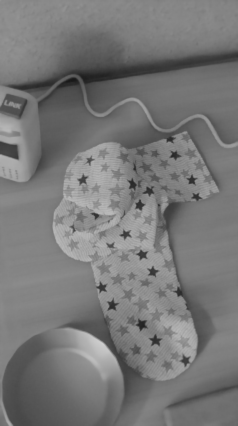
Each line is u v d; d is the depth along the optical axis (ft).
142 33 2.201
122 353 1.908
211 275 2.040
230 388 1.861
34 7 1.952
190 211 2.124
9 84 2.291
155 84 2.317
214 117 2.278
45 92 2.270
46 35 2.090
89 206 2.000
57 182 2.132
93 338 1.832
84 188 2.017
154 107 2.277
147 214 2.030
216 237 2.093
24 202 2.094
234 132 2.259
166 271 2.024
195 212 2.124
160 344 1.928
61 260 2.024
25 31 2.046
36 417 1.809
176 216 2.113
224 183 2.175
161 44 2.286
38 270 2.006
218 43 2.359
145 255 2.039
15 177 2.049
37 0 1.926
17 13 1.958
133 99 2.268
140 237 2.015
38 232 2.056
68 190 2.042
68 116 2.237
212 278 2.036
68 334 1.851
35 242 2.042
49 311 1.956
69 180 2.049
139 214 2.033
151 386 1.887
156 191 2.083
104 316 1.957
